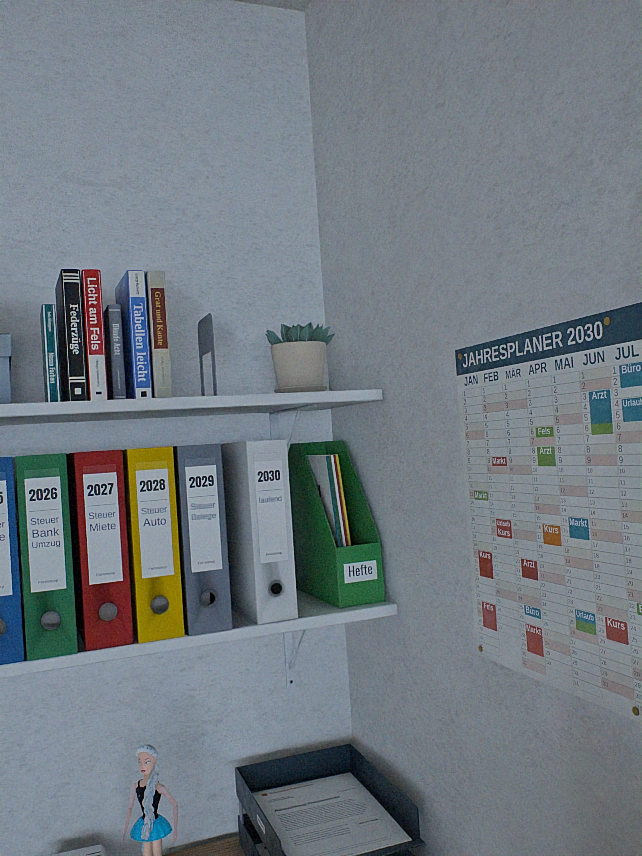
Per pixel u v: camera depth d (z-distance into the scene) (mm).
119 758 1527
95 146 1561
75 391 1325
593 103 915
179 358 1605
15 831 1452
